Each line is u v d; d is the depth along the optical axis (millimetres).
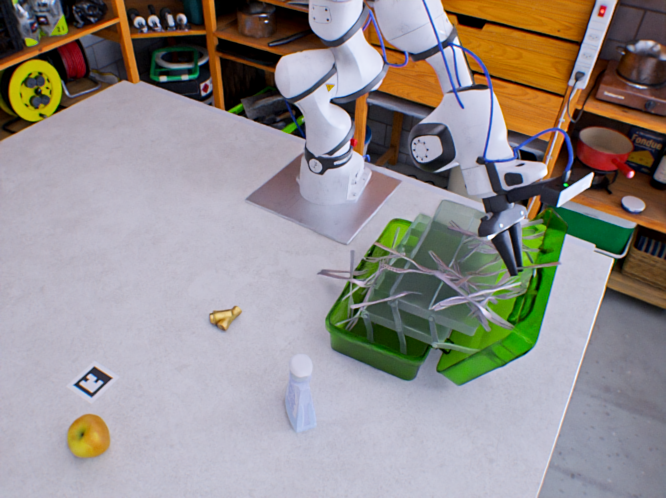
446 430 987
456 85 1003
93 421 899
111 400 1004
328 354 1102
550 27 1864
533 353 1123
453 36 946
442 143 918
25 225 1351
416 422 997
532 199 2298
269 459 934
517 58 1982
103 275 1237
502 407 1027
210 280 1239
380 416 1003
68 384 1025
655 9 2115
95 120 1734
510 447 967
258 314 1171
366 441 966
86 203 1424
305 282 1246
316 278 1257
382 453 950
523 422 1005
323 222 1389
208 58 3021
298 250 1324
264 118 3056
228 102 3240
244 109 3283
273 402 1016
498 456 954
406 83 2272
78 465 911
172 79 2678
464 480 920
